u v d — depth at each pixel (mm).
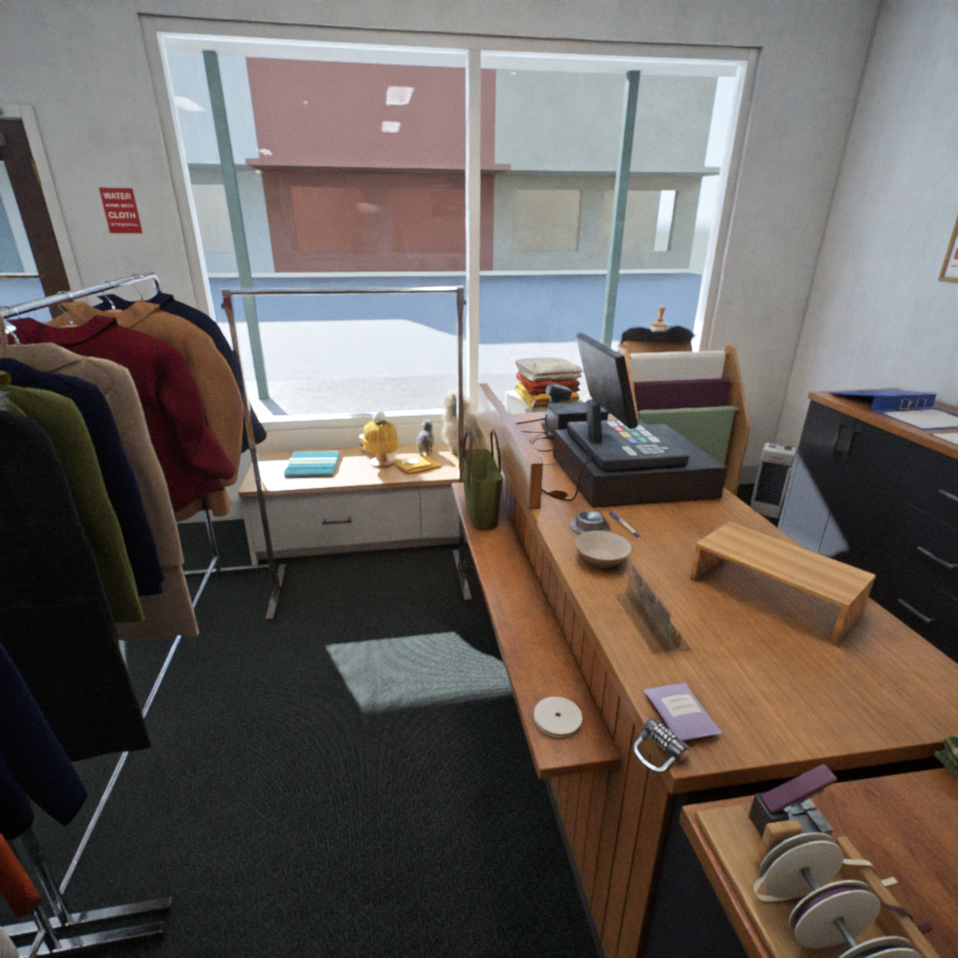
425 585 2968
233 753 2043
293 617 2729
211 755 2036
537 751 1214
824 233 3481
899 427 2487
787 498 3226
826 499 2944
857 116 3210
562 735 1249
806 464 3066
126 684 1402
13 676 999
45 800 1084
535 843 1755
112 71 2646
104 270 2956
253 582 2988
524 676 1411
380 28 2750
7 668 988
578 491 1850
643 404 2894
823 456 2945
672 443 1847
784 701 1053
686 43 2978
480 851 1733
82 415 1383
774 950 706
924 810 887
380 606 2807
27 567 1231
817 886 709
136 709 1438
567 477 1949
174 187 2885
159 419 1888
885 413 2650
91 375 1518
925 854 827
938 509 2359
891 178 3025
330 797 1890
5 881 944
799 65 3092
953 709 1042
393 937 1530
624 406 1660
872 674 1118
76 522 1226
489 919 1569
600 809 1357
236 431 2232
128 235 2911
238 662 2455
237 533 3447
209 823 1811
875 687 1087
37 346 1465
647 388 2862
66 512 1207
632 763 1148
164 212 2895
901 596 2554
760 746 964
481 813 1841
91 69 2632
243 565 3133
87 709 1407
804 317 3679
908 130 2920
